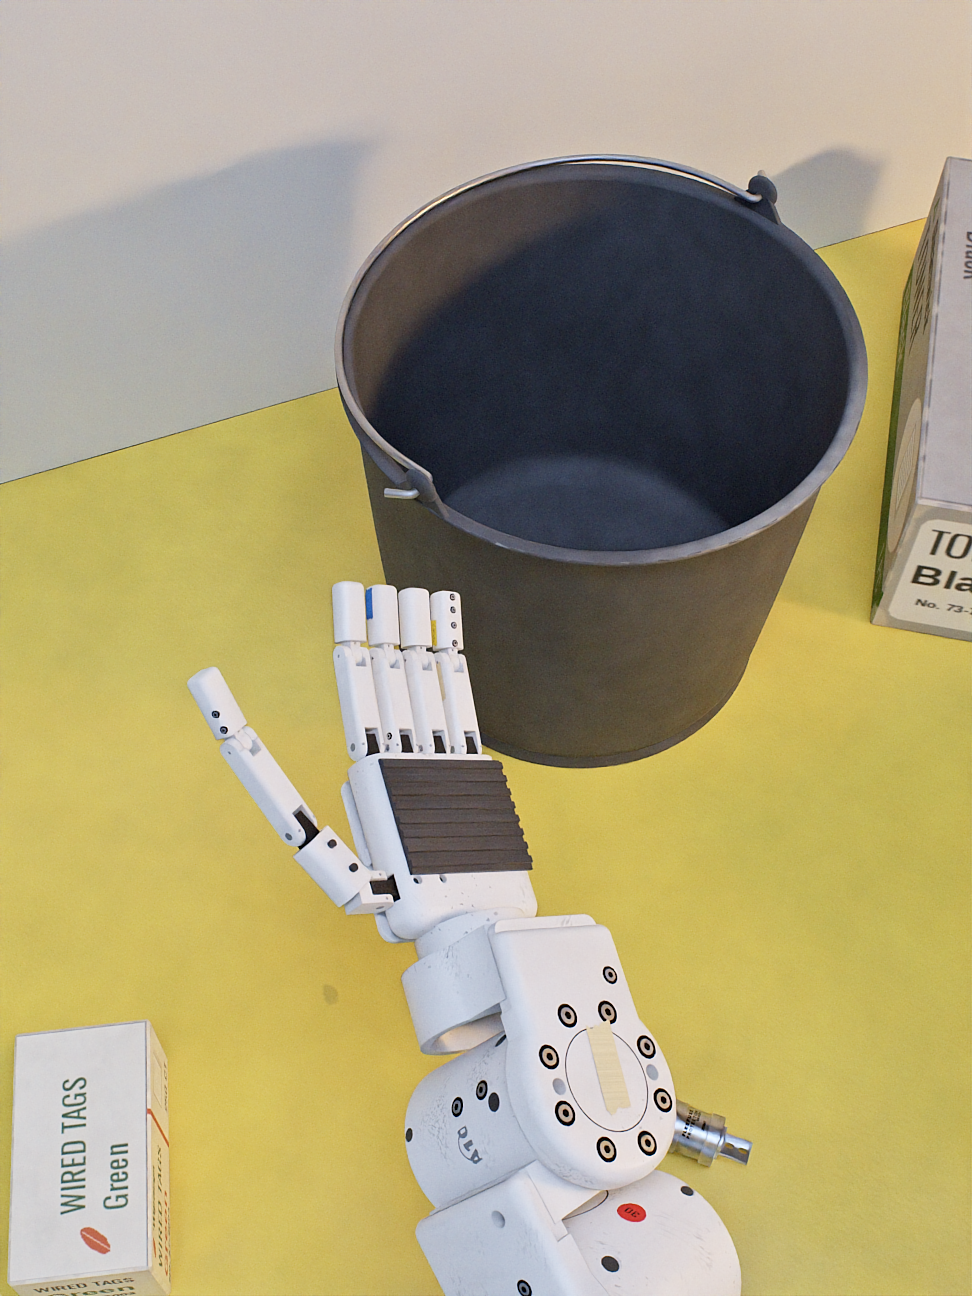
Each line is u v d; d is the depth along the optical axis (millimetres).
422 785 772
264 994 1008
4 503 1203
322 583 1168
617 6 1068
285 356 1215
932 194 1344
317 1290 917
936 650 1142
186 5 951
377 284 967
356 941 1026
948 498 1036
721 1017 1002
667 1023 1000
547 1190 674
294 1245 930
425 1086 741
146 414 1210
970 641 1144
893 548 1098
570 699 1001
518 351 1116
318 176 1090
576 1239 684
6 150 985
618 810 1075
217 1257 926
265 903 1039
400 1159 956
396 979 1013
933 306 1124
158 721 1108
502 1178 683
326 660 1134
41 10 920
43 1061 913
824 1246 932
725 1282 706
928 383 1086
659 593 897
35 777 1085
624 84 1124
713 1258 703
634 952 1024
